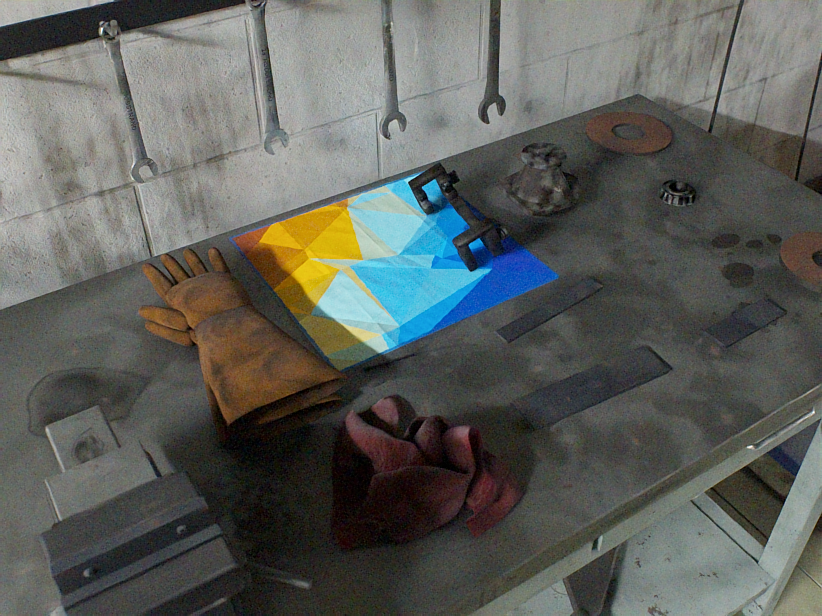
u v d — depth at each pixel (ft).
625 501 3.026
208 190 4.268
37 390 3.461
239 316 3.516
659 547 5.672
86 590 1.982
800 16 6.123
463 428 2.994
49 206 3.859
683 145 4.912
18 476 3.126
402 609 2.714
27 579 2.799
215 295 3.605
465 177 4.662
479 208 4.433
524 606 5.356
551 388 3.423
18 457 3.195
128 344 3.668
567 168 4.726
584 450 3.204
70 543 2.084
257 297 3.901
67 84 3.604
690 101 5.969
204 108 4.012
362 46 4.292
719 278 3.980
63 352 3.632
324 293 3.914
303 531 2.941
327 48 4.191
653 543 5.697
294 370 3.275
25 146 3.651
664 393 3.423
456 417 3.336
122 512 2.155
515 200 4.306
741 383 3.461
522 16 4.740
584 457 3.179
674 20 5.425
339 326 3.741
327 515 2.991
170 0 3.630
